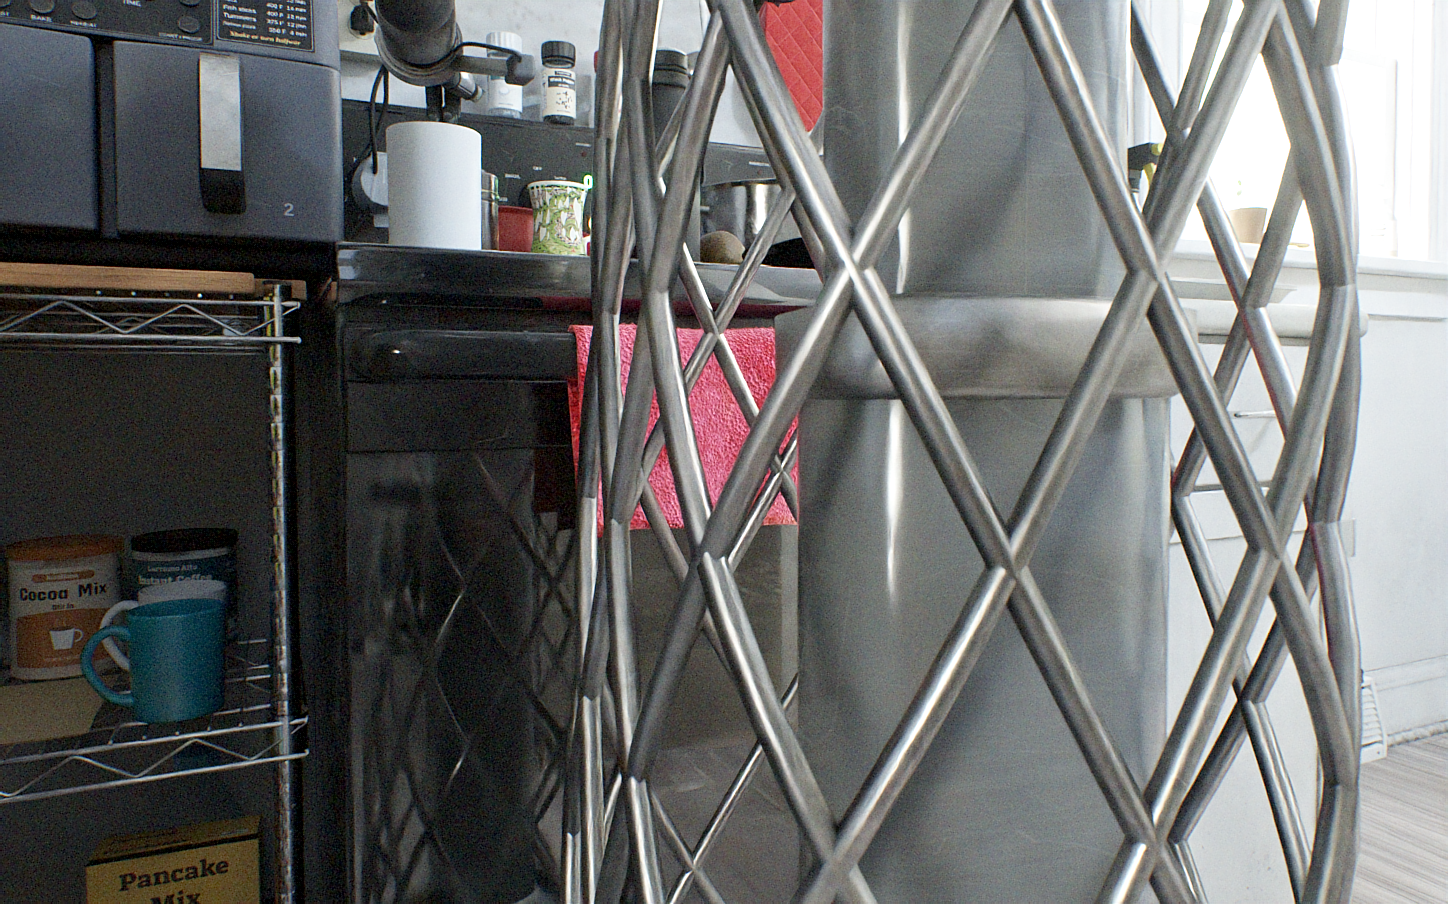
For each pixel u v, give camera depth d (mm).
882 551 292
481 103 1354
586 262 740
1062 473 245
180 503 1209
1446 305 2338
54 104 819
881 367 282
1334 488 318
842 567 301
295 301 895
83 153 831
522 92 1379
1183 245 1861
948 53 298
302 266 937
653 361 287
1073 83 243
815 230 243
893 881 294
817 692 318
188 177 860
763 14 1502
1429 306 2308
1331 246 282
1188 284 1133
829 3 328
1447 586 2404
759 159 1458
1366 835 1813
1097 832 306
